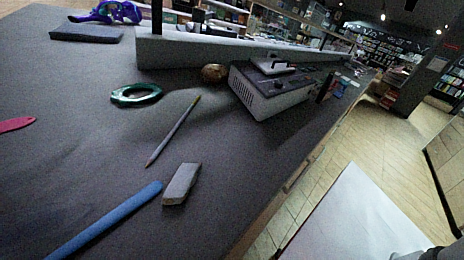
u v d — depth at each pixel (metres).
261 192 0.246
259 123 0.391
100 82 0.332
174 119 0.313
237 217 0.208
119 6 0.624
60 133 0.223
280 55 0.907
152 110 0.314
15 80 0.270
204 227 0.188
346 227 0.280
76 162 0.201
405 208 1.191
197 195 0.214
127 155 0.228
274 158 0.313
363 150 1.677
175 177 0.207
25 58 0.320
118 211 0.171
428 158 1.985
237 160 0.281
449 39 2.662
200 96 0.406
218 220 0.198
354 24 7.271
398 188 1.354
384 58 6.656
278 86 0.400
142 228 0.170
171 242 0.168
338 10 8.131
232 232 0.193
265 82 0.408
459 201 1.214
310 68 1.058
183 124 0.310
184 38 0.487
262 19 7.083
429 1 3.443
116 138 0.243
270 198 0.244
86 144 0.222
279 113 0.462
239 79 0.435
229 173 0.255
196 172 0.230
